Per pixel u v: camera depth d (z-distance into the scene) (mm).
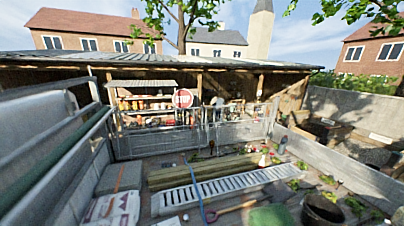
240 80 7597
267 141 3009
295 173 1962
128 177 1709
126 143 2192
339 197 1732
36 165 786
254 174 1943
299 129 5010
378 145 4006
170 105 4374
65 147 987
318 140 4439
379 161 3726
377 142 4020
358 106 4427
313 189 1837
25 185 677
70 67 3357
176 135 2440
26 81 3892
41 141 924
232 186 1801
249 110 7550
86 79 1569
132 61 3362
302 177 2019
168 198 1557
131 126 4002
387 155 3742
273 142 2975
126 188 1606
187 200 1599
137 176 1728
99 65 3511
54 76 4999
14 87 3547
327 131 4170
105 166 1999
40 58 2868
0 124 891
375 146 4044
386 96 3858
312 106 5735
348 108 4661
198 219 1441
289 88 6600
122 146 2222
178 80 6628
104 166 1964
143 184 1844
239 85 7683
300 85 6089
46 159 840
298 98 6221
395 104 3736
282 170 2032
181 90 3921
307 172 2137
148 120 3958
